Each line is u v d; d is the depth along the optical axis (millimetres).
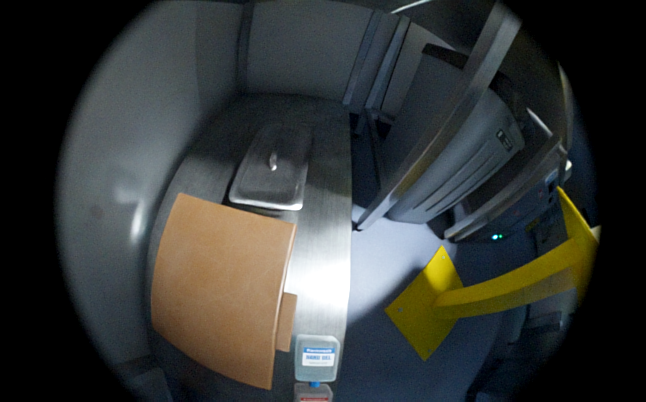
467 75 108
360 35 410
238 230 183
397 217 680
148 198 280
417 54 428
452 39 173
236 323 129
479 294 313
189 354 74
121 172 126
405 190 395
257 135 449
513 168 303
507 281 209
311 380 188
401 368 376
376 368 382
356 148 898
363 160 861
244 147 503
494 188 442
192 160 439
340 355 272
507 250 884
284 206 359
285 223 200
